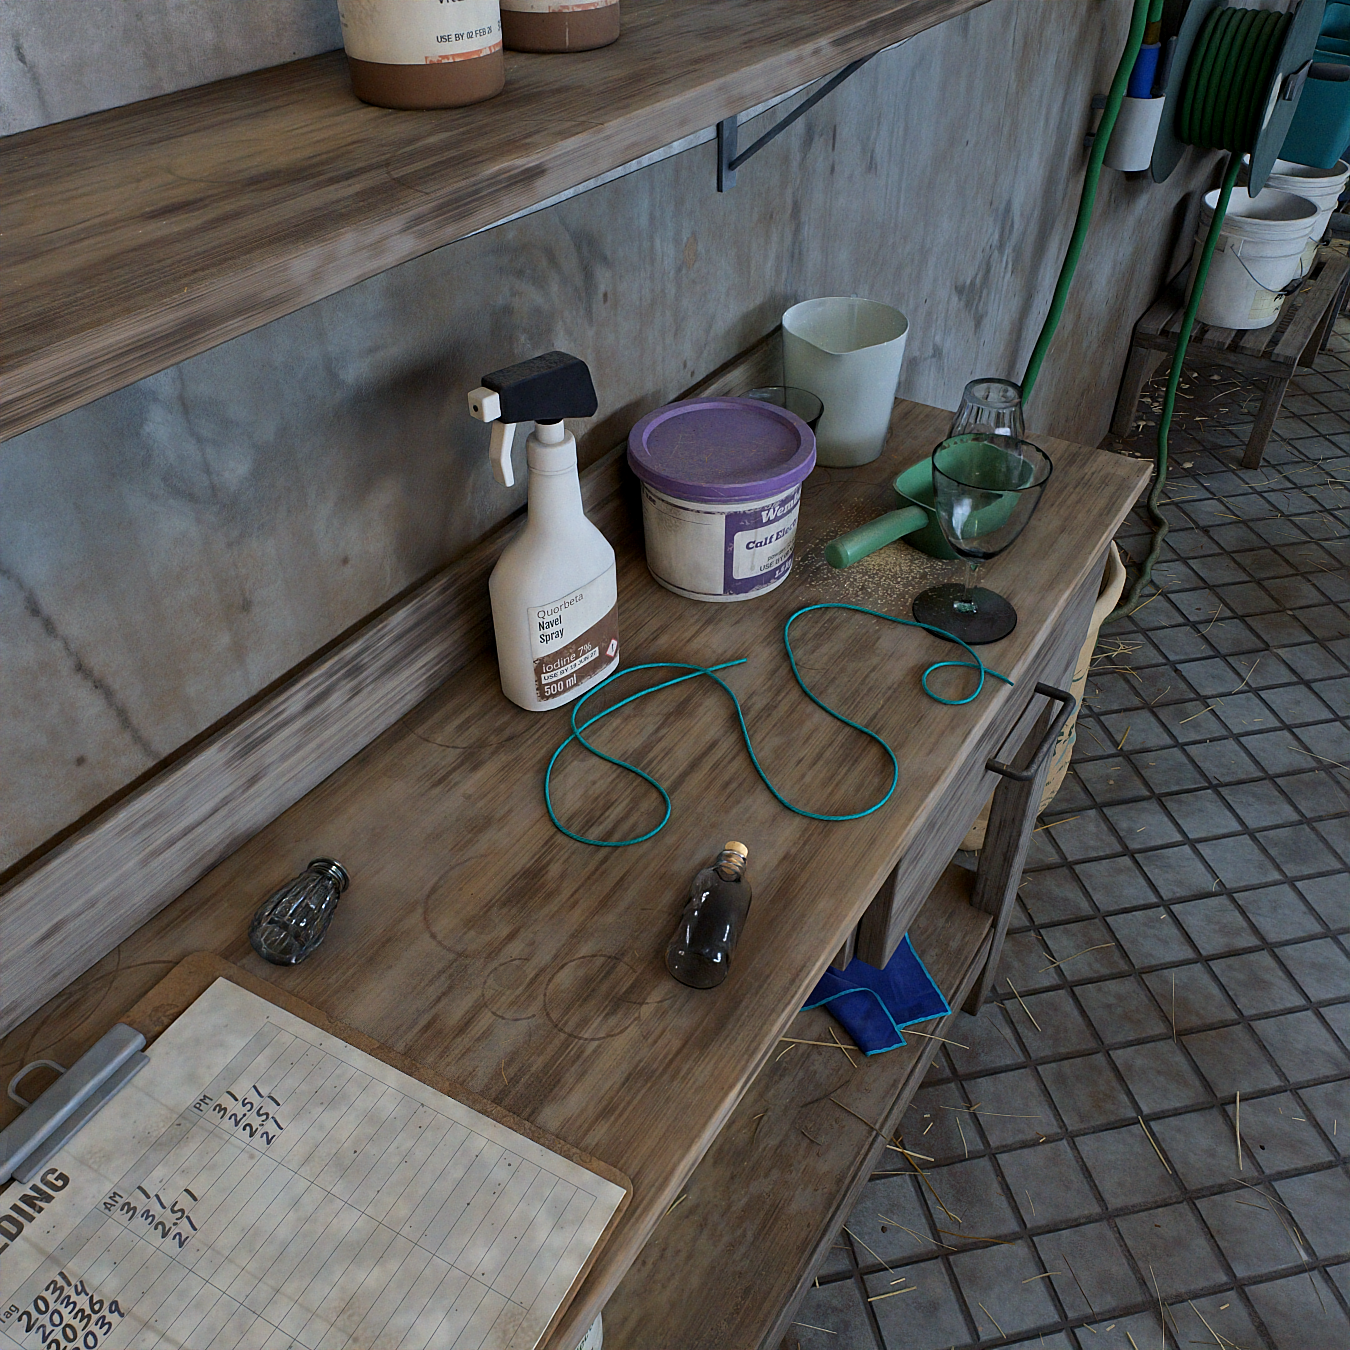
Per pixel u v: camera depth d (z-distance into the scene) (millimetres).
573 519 851
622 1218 609
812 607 1016
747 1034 693
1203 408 3169
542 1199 612
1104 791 2054
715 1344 1159
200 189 481
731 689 937
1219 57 2101
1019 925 1830
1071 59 1804
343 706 850
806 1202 1268
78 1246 595
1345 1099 1597
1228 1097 1601
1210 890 1880
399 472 849
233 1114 651
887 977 1481
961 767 918
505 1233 598
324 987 721
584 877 787
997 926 1575
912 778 857
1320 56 2448
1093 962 1775
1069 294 2268
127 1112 652
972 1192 1501
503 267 869
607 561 885
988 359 1966
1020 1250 1445
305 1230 600
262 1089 662
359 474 816
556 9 648
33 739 668
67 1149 635
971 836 1932
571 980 723
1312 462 2938
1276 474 2894
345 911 766
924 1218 1476
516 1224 602
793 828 820
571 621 879
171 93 610
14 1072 677
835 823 823
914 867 896
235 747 773
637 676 950
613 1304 1189
